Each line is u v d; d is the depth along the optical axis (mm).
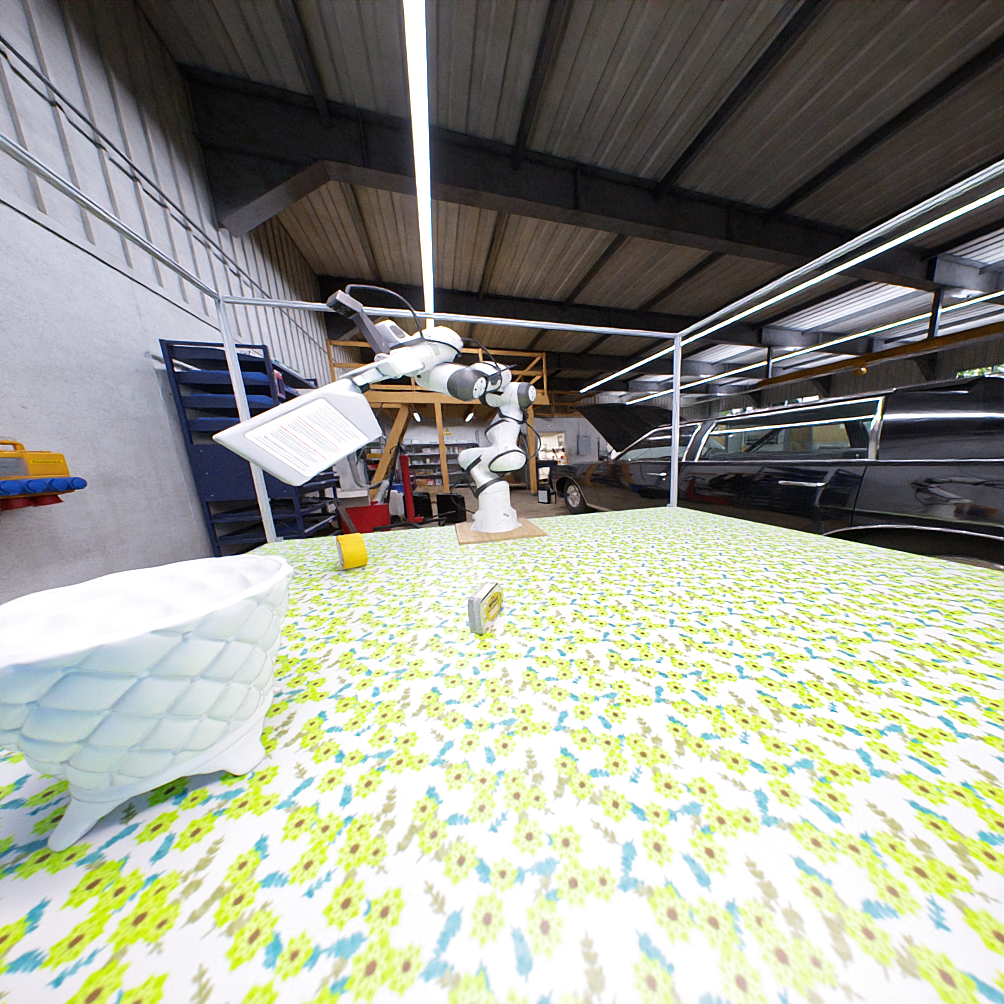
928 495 1033
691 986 152
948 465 1007
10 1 1310
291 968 162
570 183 3219
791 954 161
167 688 217
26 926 180
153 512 1676
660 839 210
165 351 1775
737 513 1694
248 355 1903
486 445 8943
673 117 2752
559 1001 149
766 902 179
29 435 1199
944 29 2228
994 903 176
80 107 1550
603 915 177
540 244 4314
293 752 283
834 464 1300
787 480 1451
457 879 194
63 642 264
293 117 2541
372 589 640
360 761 273
